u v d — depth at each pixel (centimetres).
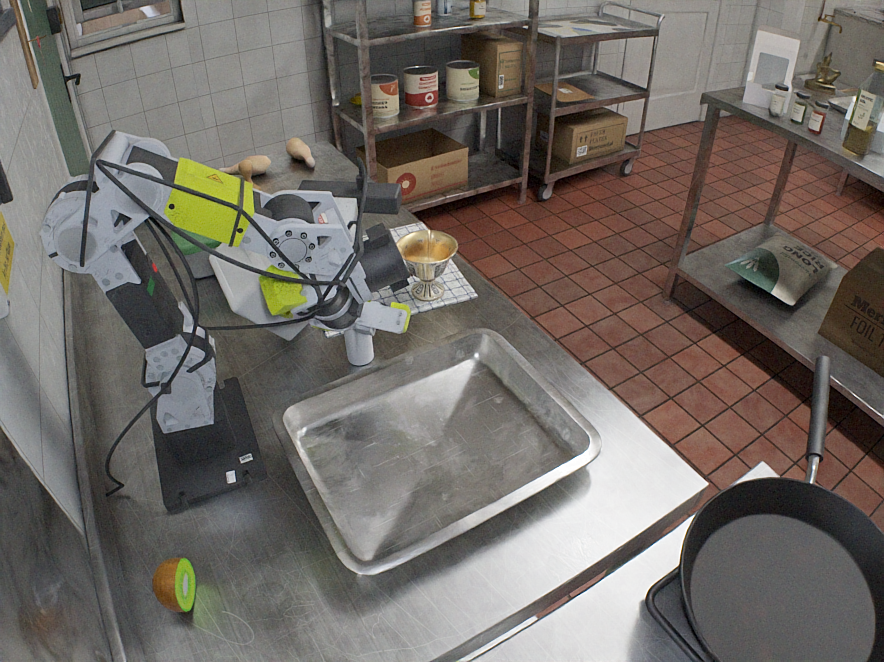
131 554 57.8
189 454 65.6
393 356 82.7
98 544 52.2
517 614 54.4
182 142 236.3
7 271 44.5
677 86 377.9
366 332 70.9
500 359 79.0
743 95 181.3
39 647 30.5
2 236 45.5
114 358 82.4
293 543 60.0
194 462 66.6
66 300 84.1
